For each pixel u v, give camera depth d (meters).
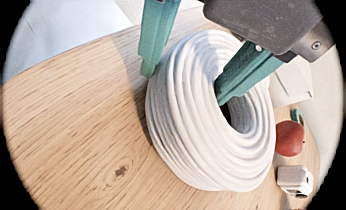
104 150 0.118
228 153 0.112
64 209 0.090
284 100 0.290
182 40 0.136
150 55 0.106
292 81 0.260
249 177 0.123
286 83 0.269
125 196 0.115
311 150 0.410
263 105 0.171
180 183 0.145
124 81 0.146
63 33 0.221
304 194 0.216
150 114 0.129
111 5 0.289
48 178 0.091
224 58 0.158
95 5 0.268
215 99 0.124
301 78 0.247
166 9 0.076
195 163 0.106
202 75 0.127
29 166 0.086
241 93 0.114
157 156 0.141
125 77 0.148
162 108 0.114
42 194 0.085
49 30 0.209
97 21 0.261
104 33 0.262
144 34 0.093
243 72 0.098
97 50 0.140
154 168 0.136
